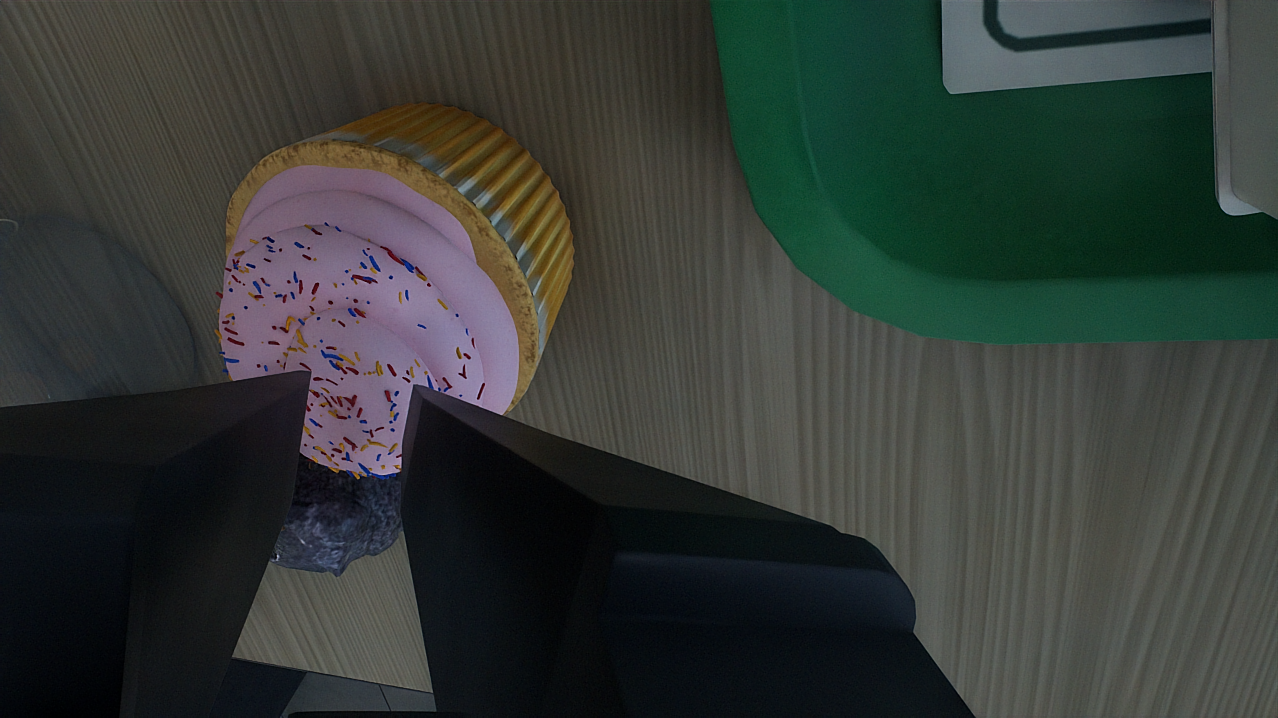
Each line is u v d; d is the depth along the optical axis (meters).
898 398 0.186
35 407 0.075
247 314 0.150
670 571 0.070
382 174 0.151
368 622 0.286
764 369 0.191
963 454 0.189
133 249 0.223
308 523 0.199
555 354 0.205
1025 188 0.148
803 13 0.133
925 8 0.141
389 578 0.270
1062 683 0.217
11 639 0.058
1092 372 0.171
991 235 0.148
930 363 0.179
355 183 0.152
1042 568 0.200
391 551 0.263
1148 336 0.143
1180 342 0.163
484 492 0.099
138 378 0.251
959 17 0.140
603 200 0.179
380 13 0.170
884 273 0.150
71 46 0.194
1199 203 0.140
